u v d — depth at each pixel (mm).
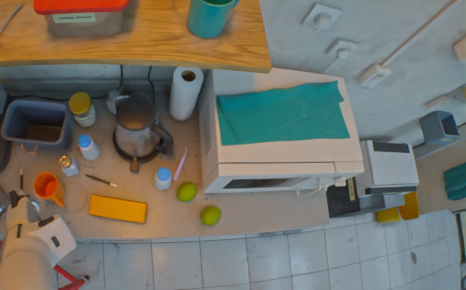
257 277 1760
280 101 815
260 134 765
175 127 990
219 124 744
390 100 1251
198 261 1700
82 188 837
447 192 1699
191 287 1634
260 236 1859
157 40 503
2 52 410
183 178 939
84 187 840
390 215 1992
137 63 491
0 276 267
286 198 1014
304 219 1006
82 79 889
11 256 298
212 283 1675
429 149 1938
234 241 1802
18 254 304
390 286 1985
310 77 887
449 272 2200
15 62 419
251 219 955
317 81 890
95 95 946
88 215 816
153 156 913
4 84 803
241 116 768
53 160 835
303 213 1013
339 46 826
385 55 900
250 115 777
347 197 1766
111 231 821
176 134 982
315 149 801
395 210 1940
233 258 1763
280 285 1779
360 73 1015
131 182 888
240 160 729
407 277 2054
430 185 1917
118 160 899
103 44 471
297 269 1845
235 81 803
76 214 806
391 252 2088
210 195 945
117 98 756
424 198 1967
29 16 447
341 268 1930
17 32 430
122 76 864
